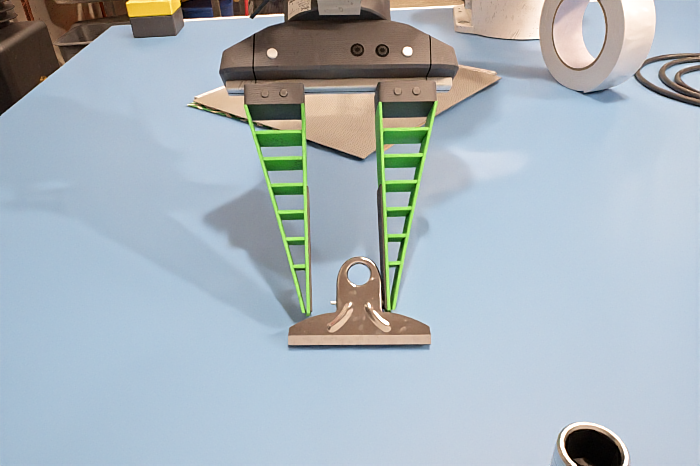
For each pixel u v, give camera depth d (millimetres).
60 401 271
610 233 375
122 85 678
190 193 443
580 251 359
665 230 376
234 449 245
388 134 313
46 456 245
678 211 395
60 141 540
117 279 352
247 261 363
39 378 284
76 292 342
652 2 532
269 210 416
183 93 644
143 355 295
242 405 266
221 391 273
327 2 295
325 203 422
